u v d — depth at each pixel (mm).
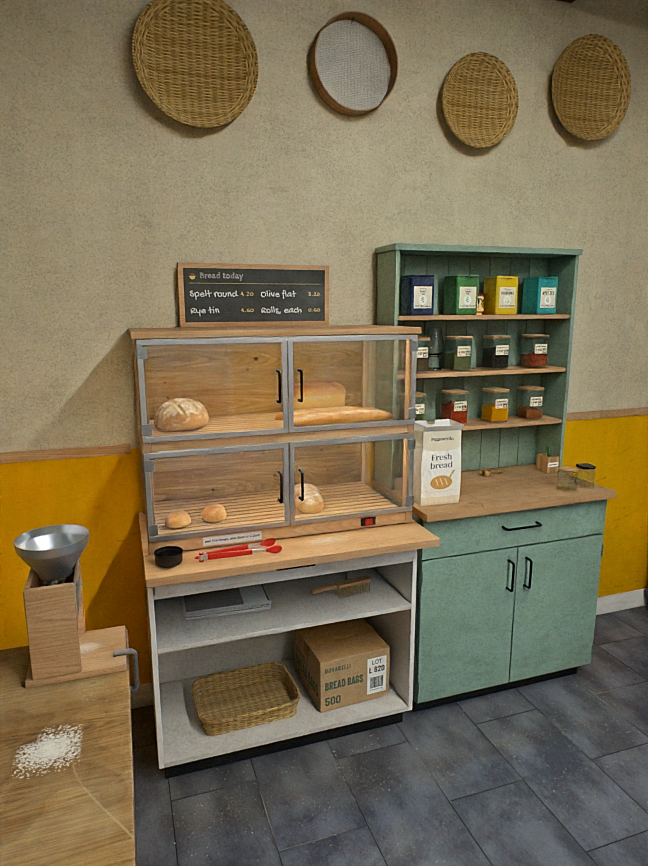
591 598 2552
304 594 2326
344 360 2461
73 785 960
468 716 2414
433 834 1871
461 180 2497
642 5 2609
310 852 1811
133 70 2041
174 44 2060
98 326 2160
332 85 2259
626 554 3204
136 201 2121
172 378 2256
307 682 2411
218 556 1871
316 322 2382
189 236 2200
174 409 1996
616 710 2444
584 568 2507
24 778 975
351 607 2221
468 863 1772
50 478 2207
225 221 2230
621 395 2986
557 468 2720
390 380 2395
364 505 2257
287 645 2636
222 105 2134
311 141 2274
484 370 2528
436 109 2405
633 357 2964
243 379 2342
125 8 1999
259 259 2296
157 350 2219
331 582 2427
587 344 2861
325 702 2288
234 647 2556
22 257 2042
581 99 2595
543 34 2489
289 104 2223
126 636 1400
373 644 2368
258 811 1961
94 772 987
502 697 2531
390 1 2268
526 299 2600
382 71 2290
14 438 2142
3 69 1925
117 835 868
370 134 2340
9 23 1907
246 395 2358
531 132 2557
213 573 1807
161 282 2199
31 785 960
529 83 2511
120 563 2349
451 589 2310
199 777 2105
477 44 2407
